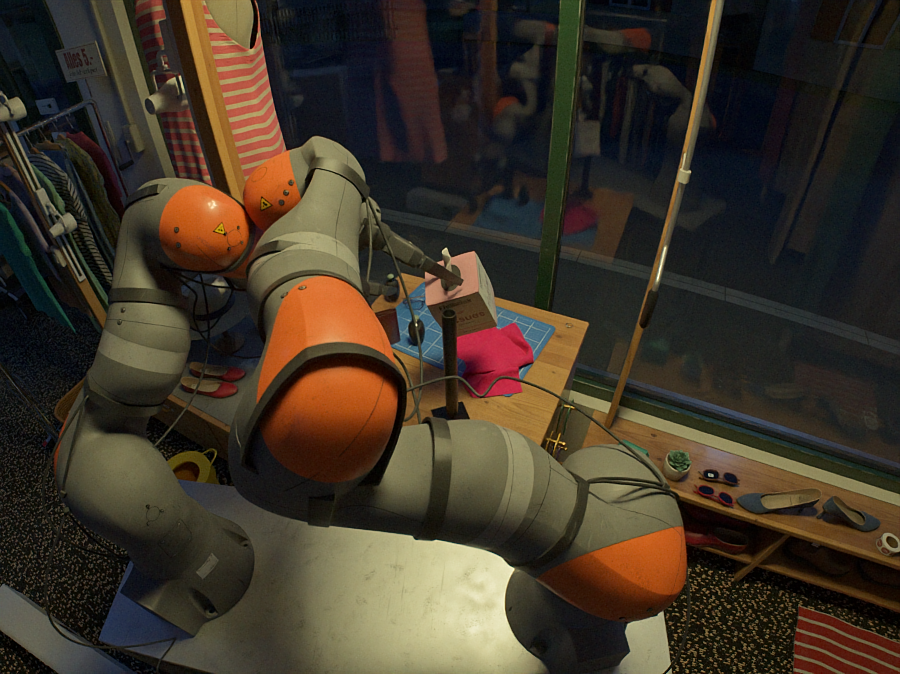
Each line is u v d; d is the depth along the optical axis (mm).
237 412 402
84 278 1651
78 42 1652
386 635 818
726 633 1437
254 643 804
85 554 1743
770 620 1442
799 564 1436
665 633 780
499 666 768
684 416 1563
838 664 1287
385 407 375
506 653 784
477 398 1158
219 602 831
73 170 1627
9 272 3402
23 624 1377
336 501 419
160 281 657
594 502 492
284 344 377
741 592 1537
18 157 1267
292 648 800
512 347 1245
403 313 1404
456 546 945
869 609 1403
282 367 364
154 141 1858
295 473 366
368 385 365
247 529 984
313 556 938
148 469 635
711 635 1441
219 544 840
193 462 1803
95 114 1743
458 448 456
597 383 1684
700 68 816
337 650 798
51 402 2413
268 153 1110
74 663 1295
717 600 1530
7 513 1868
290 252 498
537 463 478
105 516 583
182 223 591
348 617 845
